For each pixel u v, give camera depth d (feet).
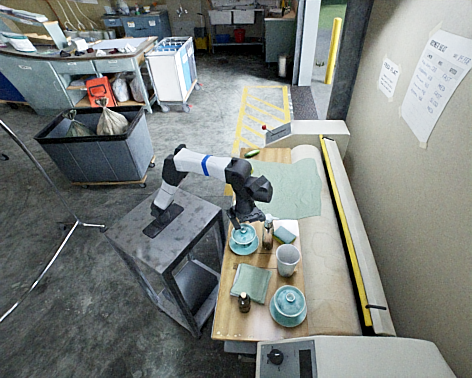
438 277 2.446
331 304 2.603
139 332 5.314
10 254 6.836
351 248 2.819
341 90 5.381
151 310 5.665
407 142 3.130
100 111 8.249
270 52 16.248
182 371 4.770
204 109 12.771
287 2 16.994
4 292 6.094
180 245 3.488
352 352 2.111
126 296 5.910
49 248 6.925
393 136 3.500
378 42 3.957
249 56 18.724
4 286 6.199
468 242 2.110
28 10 20.491
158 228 3.686
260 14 19.258
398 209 3.317
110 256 6.719
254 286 2.853
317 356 2.118
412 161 3.010
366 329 2.734
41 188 8.790
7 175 9.384
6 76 11.741
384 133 3.781
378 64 3.978
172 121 11.961
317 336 2.235
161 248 3.464
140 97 12.307
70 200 8.307
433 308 2.508
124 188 8.657
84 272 6.375
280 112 12.298
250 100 13.365
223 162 2.514
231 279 2.974
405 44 3.155
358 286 2.514
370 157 4.281
